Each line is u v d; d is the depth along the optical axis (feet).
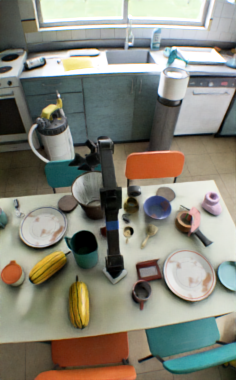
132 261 3.600
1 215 3.717
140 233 3.898
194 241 3.830
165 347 3.666
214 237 3.881
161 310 3.173
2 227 3.731
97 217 3.938
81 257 3.071
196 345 3.680
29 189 7.494
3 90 6.414
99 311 3.150
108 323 3.059
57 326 3.013
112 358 3.556
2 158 8.335
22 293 3.257
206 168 8.259
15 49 7.155
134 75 6.574
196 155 8.657
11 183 7.630
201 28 7.438
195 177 7.982
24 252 3.641
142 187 4.505
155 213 4.109
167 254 3.683
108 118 7.681
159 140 7.627
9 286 3.308
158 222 4.036
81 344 3.671
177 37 7.563
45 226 3.910
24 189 7.489
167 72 6.164
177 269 3.514
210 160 8.516
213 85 7.237
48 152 6.972
